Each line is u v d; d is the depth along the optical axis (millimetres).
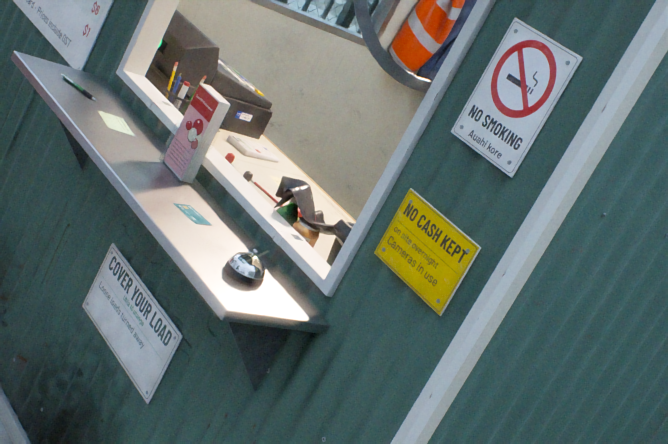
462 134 2033
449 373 1983
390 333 2096
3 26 3540
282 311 2151
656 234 2143
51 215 3108
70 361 2915
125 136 2649
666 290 2278
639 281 2215
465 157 2042
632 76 1816
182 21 3263
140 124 2794
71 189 3074
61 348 2966
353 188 5139
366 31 1997
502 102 1977
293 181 2572
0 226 3318
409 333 2078
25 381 3069
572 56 1882
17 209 3284
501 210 1952
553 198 1875
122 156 2509
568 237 1998
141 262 2757
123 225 2851
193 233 2293
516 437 2278
